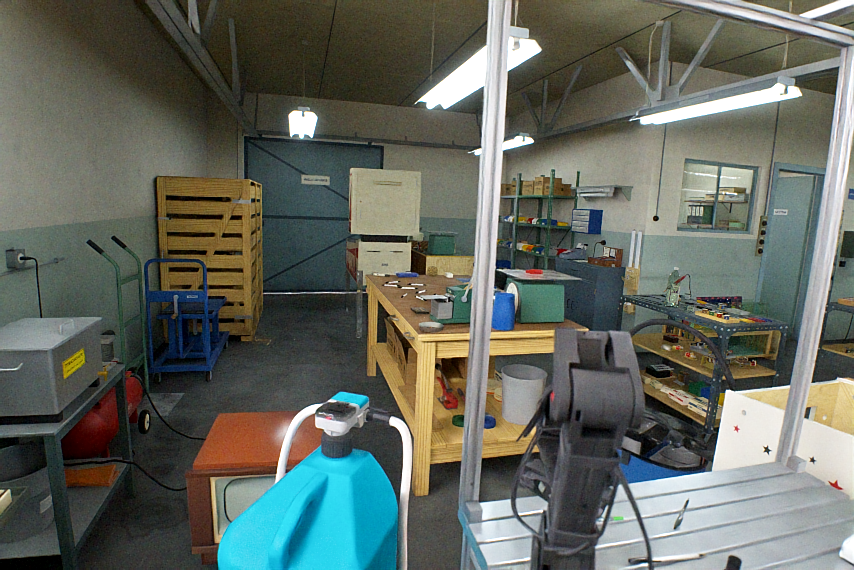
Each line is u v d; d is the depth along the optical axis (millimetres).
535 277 2341
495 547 791
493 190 790
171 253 4577
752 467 1071
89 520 1681
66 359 1536
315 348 4553
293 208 6994
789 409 1073
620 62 4566
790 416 1076
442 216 7698
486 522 857
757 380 4137
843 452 1113
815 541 811
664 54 3539
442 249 5157
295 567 1124
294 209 7000
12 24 1992
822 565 750
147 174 4001
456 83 3014
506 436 2391
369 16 3751
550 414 674
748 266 5113
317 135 6891
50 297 2401
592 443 486
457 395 2895
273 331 5069
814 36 900
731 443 1436
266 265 7029
